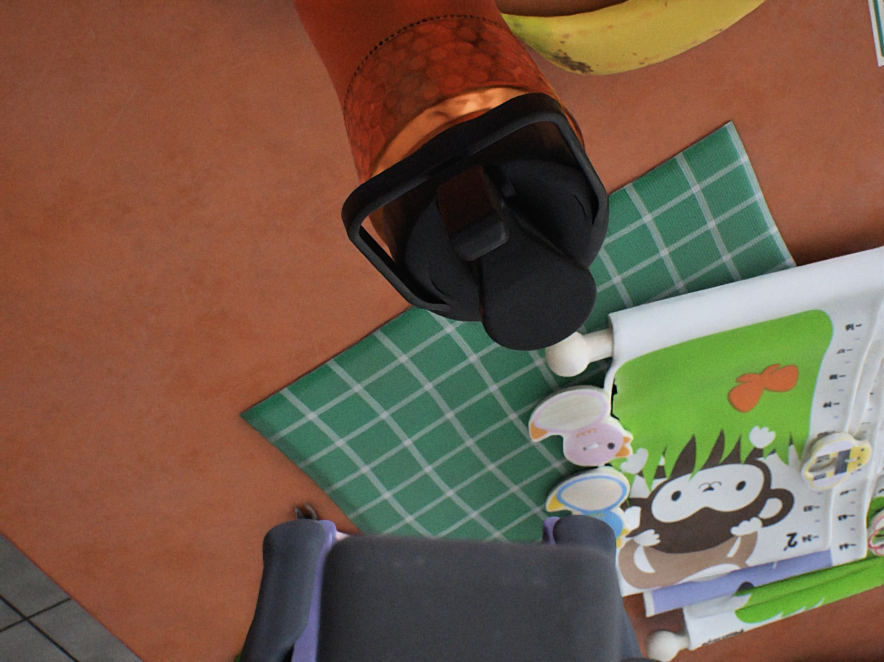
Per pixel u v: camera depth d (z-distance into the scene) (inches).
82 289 28.30
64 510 32.38
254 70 25.99
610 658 4.50
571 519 10.84
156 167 26.84
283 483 33.68
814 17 28.49
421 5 19.56
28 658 83.99
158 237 27.95
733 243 32.15
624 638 9.78
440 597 4.50
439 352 32.03
